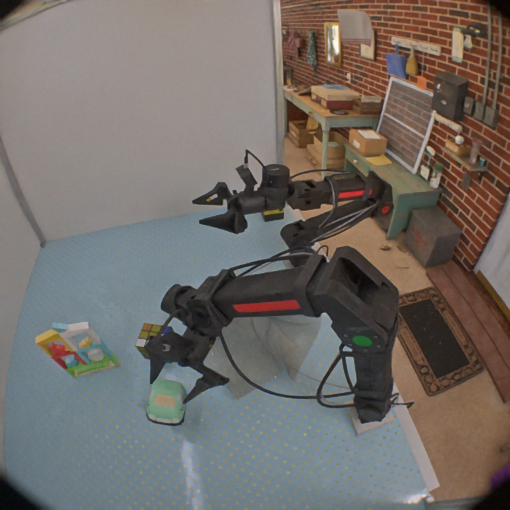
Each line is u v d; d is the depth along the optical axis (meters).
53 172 0.933
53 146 0.869
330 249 2.307
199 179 1.105
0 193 0.810
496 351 1.462
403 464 0.480
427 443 1.162
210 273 0.952
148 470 0.502
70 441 0.533
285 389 0.662
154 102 0.871
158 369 0.572
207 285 0.509
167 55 0.770
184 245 1.055
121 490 0.452
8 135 0.777
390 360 0.441
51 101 0.759
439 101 1.701
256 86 0.906
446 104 1.645
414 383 1.454
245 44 0.795
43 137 0.834
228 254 1.012
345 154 2.741
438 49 1.535
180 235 1.096
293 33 3.769
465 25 1.177
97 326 0.807
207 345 0.551
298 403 0.633
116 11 0.615
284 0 3.799
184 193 1.130
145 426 0.589
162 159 1.018
